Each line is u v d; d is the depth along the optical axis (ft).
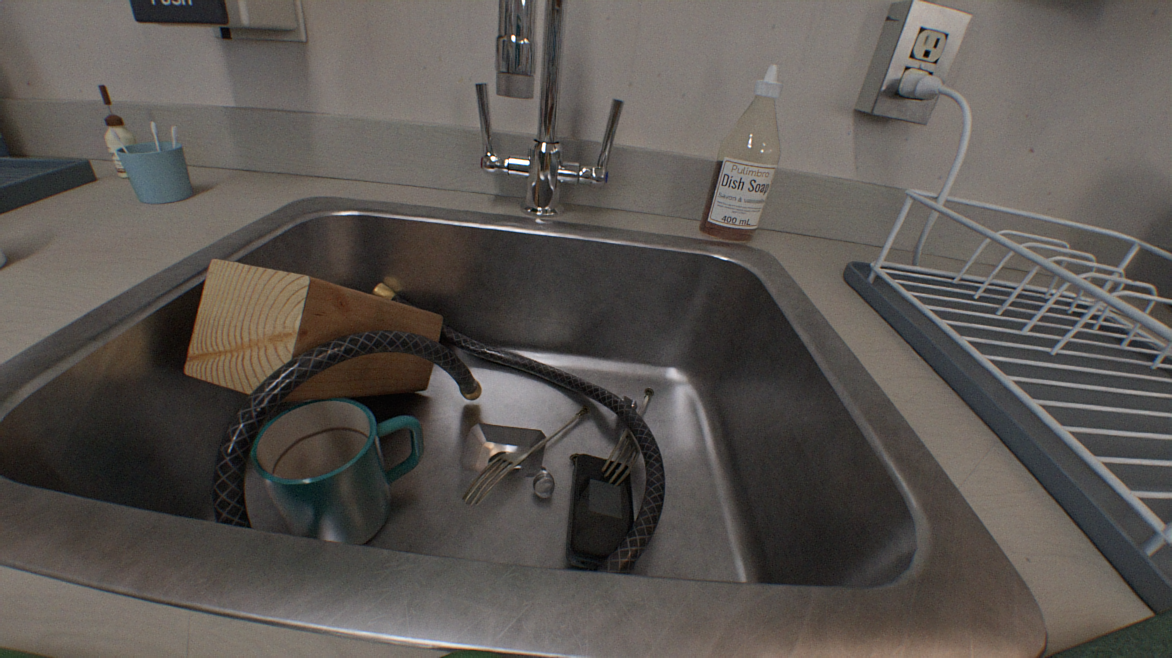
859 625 0.509
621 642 0.473
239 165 1.783
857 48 1.518
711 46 1.545
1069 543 0.641
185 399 1.005
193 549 0.491
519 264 1.600
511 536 1.146
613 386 1.719
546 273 1.615
